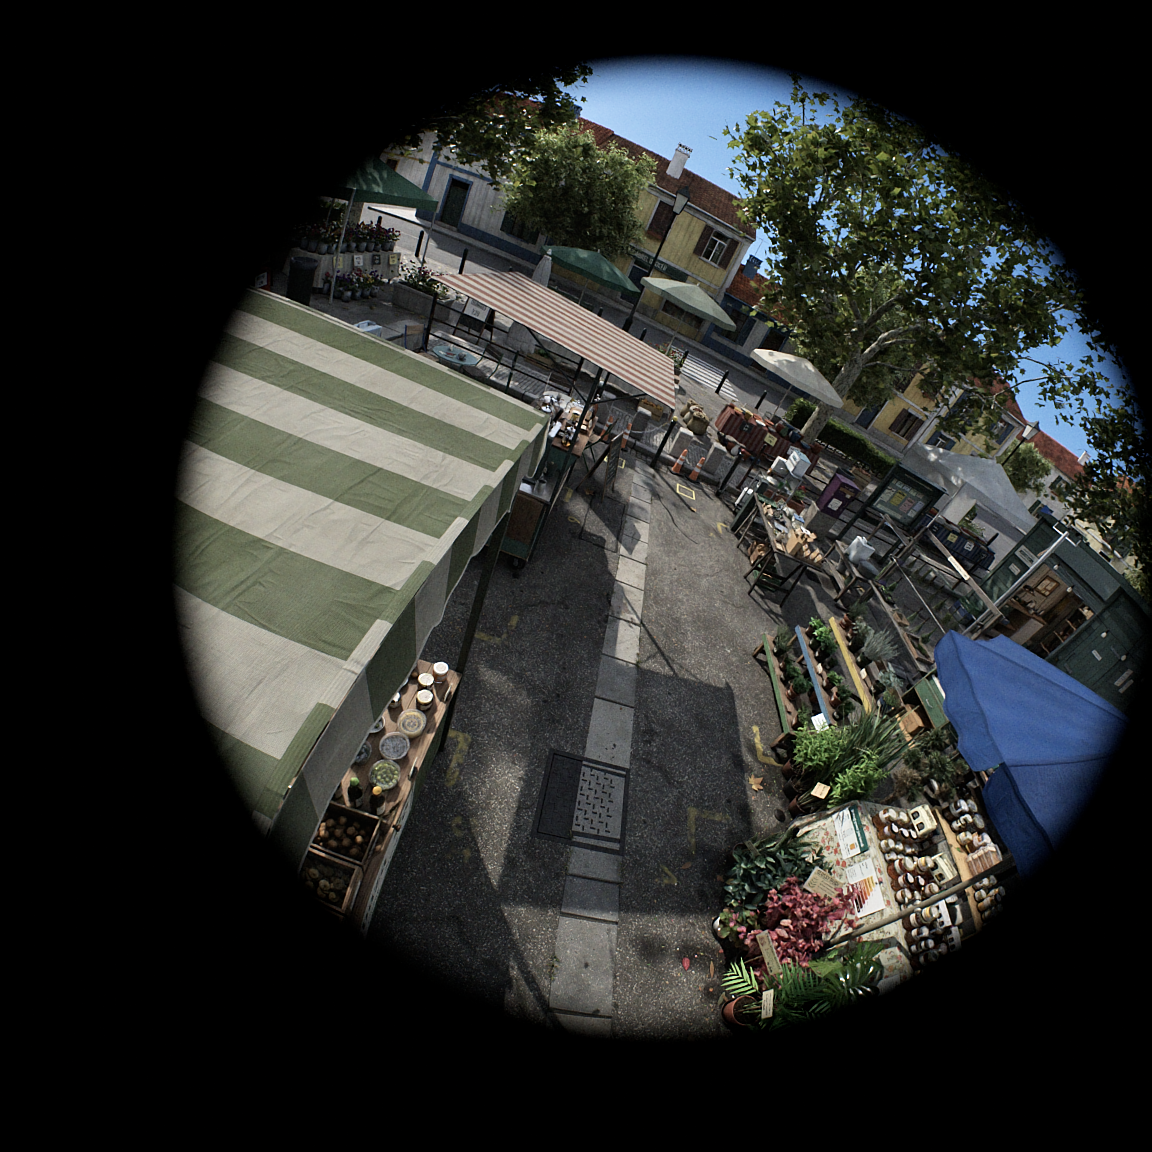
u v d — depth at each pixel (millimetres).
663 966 2106
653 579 4920
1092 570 6209
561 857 2368
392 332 5879
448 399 1203
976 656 1652
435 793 2329
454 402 1206
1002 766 1116
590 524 5220
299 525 655
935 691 4385
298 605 552
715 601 5135
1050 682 1545
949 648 1728
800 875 2461
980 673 1570
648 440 8073
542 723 2994
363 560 665
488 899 2035
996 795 1111
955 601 9449
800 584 6500
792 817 3262
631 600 4464
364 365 1133
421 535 765
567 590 4154
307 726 444
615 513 5688
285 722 436
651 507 6281
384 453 899
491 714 2873
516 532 3619
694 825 2883
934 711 4266
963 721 1404
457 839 2197
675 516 6401
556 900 2175
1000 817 1095
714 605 5061
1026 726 1302
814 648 4214
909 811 2816
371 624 587
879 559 9039
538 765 2748
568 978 1885
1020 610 8152
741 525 6675
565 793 2686
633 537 5431
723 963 2229
